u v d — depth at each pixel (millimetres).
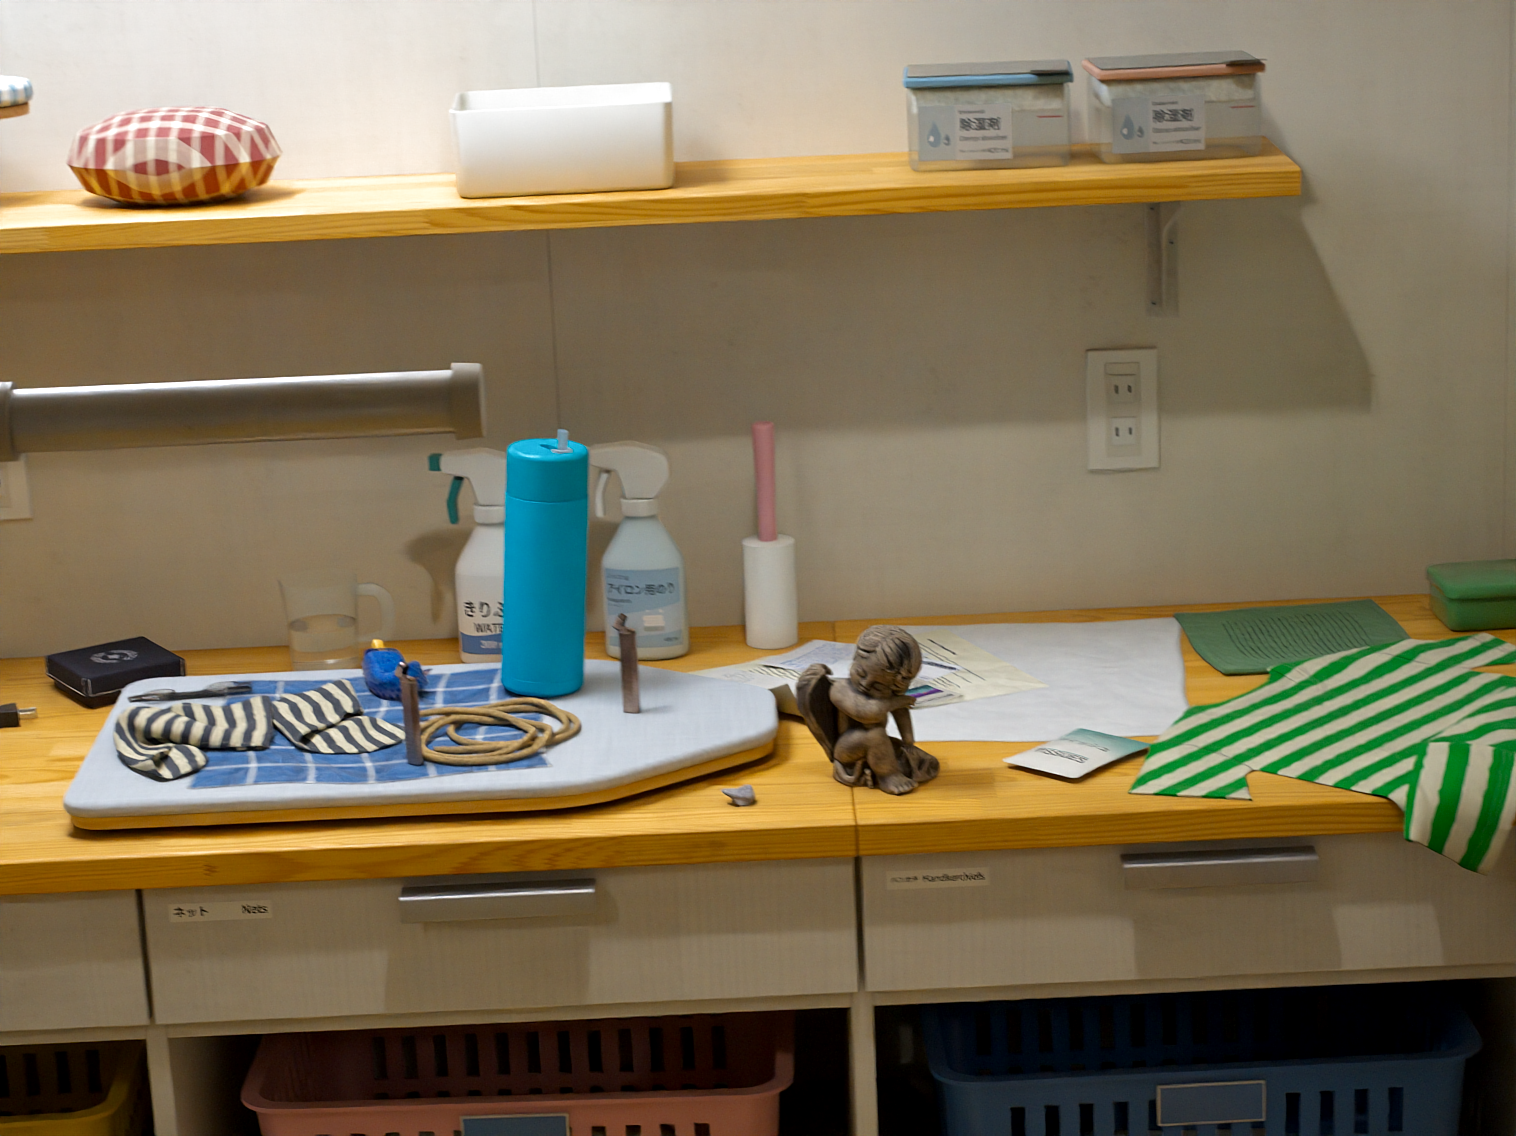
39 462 3327
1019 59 3235
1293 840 2835
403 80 3232
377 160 3252
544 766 2870
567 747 2919
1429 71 3243
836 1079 3510
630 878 2836
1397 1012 3251
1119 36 3230
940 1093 3130
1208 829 2807
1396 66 3241
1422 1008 3160
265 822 2866
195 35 3219
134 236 3057
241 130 3104
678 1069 3318
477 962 2854
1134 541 3362
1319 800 2805
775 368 3311
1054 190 3057
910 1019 3494
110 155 3094
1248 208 3275
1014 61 3173
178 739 2949
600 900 2841
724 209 3058
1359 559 3370
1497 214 3280
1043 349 3310
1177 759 2913
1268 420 3331
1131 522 3357
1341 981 2886
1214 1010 3317
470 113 3065
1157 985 2885
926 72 3123
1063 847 2834
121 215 3088
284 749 2946
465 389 1592
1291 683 3109
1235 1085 2967
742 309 3295
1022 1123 3335
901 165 3172
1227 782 2850
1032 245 3282
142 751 2939
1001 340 3307
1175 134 3110
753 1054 3313
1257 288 3296
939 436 3331
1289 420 3332
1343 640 3222
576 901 2811
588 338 3301
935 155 3116
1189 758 2914
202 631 3374
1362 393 3325
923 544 3360
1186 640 3257
